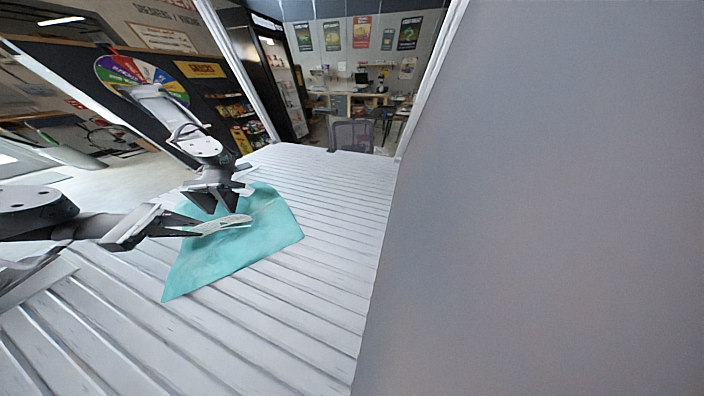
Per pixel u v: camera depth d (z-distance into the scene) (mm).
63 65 960
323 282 332
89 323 280
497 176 76
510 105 84
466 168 108
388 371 122
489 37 147
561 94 57
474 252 74
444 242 104
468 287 70
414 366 91
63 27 4369
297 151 904
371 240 417
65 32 4412
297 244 417
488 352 52
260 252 381
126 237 228
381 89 3802
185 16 2770
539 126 62
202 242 399
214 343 257
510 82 91
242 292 316
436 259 107
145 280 334
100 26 2114
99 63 975
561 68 61
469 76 167
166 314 287
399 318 135
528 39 87
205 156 284
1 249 1102
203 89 1651
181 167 2088
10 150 1831
